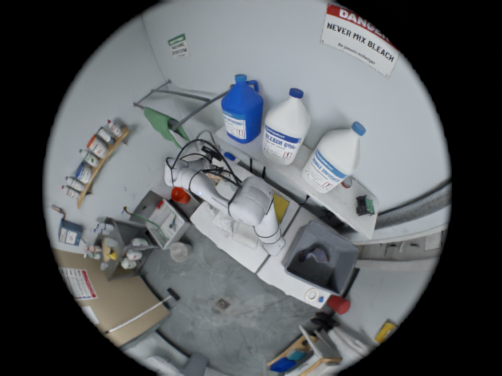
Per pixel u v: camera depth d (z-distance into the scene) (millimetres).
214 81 584
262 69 391
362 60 138
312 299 654
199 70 547
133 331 373
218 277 1543
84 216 591
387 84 132
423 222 216
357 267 1384
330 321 916
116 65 299
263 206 276
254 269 796
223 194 1028
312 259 796
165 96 924
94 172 553
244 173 1098
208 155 523
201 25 246
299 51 246
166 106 1014
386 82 130
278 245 565
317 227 745
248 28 231
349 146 266
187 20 211
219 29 261
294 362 558
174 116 1184
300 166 515
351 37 95
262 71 400
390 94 147
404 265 516
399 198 338
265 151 502
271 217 379
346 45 131
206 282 1505
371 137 315
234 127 485
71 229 367
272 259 821
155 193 1567
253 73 430
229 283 1506
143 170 1211
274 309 1310
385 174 354
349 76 216
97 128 490
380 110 217
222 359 814
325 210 853
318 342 763
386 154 300
